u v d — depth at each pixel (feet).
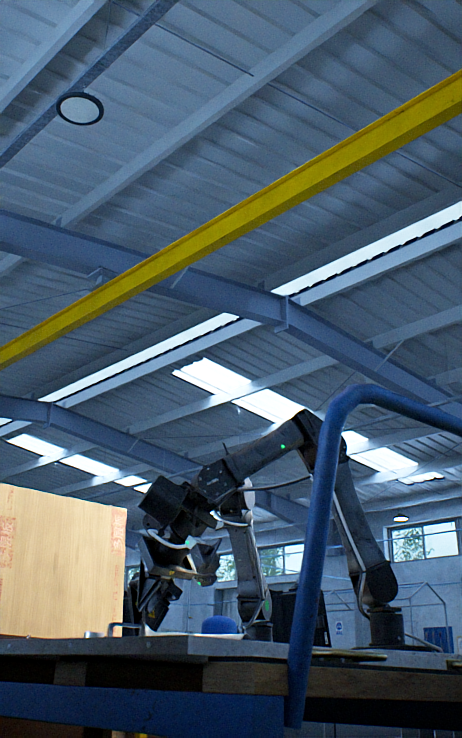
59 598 7.573
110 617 7.839
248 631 5.784
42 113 16.678
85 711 3.470
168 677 3.841
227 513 5.857
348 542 4.598
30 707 3.818
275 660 2.905
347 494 4.787
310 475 5.023
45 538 7.766
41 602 7.433
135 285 24.529
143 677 3.753
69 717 3.545
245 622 5.844
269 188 20.884
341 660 3.428
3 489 7.707
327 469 3.149
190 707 2.979
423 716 4.805
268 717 2.770
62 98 15.031
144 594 4.520
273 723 2.774
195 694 2.985
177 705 3.038
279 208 20.311
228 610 65.733
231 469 4.642
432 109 17.241
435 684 3.410
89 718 3.430
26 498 7.828
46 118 16.772
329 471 3.146
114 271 26.777
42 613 7.389
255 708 2.749
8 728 6.144
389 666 3.286
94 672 3.601
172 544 4.329
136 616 4.727
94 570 7.963
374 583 4.553
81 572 7.856
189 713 2.972
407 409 3.521
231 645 3.105
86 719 3.444
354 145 18.902
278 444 4.820
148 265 24.695
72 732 6.466
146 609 4.630
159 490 4.457
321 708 5.403
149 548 4.486
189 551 4.478
